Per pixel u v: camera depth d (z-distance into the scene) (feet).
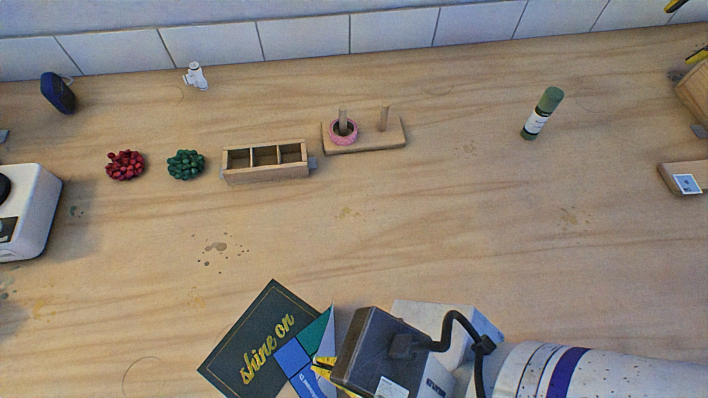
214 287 1.510
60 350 1.391
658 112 1.993
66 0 1.757
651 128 1.939
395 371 0.640
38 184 1.569
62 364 1.367
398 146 1.848
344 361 0.639
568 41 2.269
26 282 1.515
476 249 1.601
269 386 1.333
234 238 1.616
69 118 1.937
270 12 1.936
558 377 0.595
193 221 1.654
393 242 1.613
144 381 1.342
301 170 1.718
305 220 1.661
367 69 2.138
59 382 1.339
